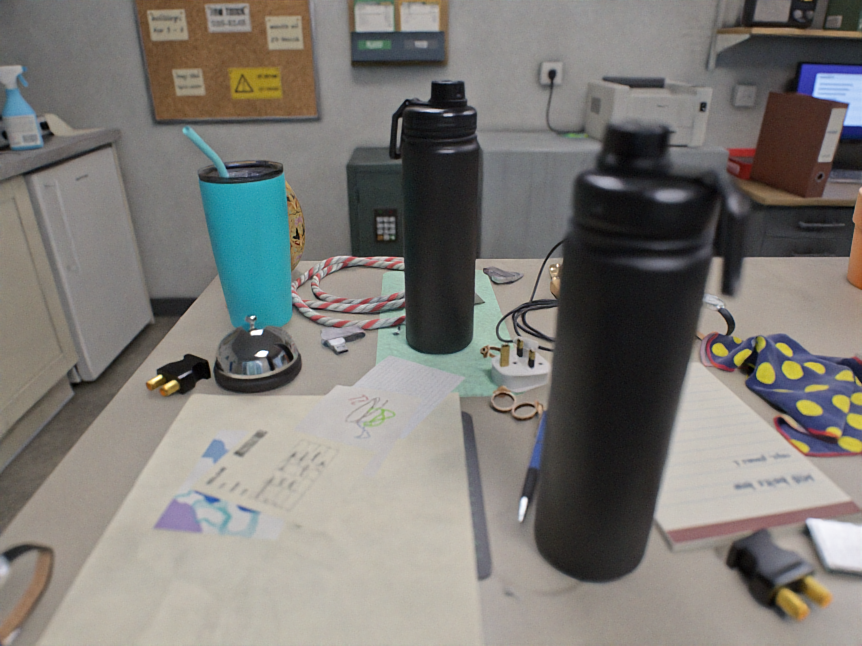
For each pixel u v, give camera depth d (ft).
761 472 1.373
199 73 7.638
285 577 1.131
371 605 1.078
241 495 1.333
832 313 2.242
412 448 1.496
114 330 7.692
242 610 1.066
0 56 7.509
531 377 1.738
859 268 2.443
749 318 2.204
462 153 1.656
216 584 1.115
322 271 2.584
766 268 2.693
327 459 1.451
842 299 2.365
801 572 1.062
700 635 1.018
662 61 7.724
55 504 1.317
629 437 0.958
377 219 7.304
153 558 1.169
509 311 2.269
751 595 1.091
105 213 7.481
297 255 2.515
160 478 1.389
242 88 7.730
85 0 7.249
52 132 7.235
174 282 9.020
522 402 1.660
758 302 2.339
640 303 0.852
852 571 1.113
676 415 0.985
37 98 7.763
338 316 2.235
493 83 7.822
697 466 1.397
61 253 6.527
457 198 1.707
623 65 7.742
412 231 1.778
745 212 0.838
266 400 1.704
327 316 2.235
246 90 7.743
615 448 0.971
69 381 7.182
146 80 7.652
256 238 1.924
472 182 1.724
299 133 8.066
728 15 7.474
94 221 7.219
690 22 7.510
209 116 7.893
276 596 1.093
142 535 1.225
